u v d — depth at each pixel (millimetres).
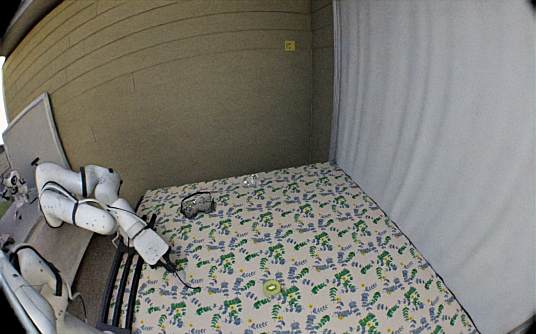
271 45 1177
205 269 572
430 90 437
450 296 334
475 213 317
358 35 702
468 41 235
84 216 320
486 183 282
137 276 479
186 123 1293
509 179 202
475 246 300
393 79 590
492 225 249
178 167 1436
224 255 633
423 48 406
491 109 237
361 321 376
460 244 359
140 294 430
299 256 625
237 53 1153
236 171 1604
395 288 446
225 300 471
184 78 1128
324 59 1125
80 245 975
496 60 172
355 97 872
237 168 1595
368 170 872
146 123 1187
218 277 547
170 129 1274
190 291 485
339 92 990
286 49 1166
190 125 1309
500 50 145
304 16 1113
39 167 259
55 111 778
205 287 507
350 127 976
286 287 517
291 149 1642
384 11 493
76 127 947
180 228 746
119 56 870
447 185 433
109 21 690
